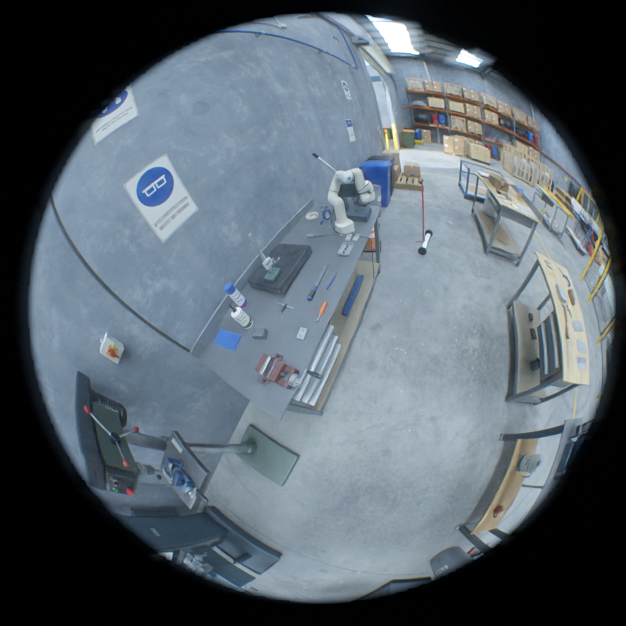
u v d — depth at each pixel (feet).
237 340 3.371
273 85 2.405
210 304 3.678
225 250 3.698
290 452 4.114
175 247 2.613
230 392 4.646
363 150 9.086
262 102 2.593
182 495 1.187
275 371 2.622
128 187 1.298
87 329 1.144
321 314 3.187
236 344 3.324
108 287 1.540
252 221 4.132
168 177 1.919
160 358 2.672
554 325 1.704
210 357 3.318
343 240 4.294
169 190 2.064
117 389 1.667
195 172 2.361
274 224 4.841
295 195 5.223
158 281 2.458
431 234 7.540
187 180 2.298
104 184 0.805
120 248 1.596
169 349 2.865
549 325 1.930
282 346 3.072
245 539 1.927
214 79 1.112
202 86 1.076
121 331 1.850
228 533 2.061
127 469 0.548
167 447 1.751
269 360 2.774
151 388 2.442
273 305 3.654
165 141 1.435
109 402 1.235
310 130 4.613
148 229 1.998
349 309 5.682
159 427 2.488
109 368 1.560
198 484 1.369
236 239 3.880
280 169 4.290
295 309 3.453
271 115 3.083
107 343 1.459
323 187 6.458
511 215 4.020
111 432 0.743
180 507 2.133
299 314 3.364
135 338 2.137
